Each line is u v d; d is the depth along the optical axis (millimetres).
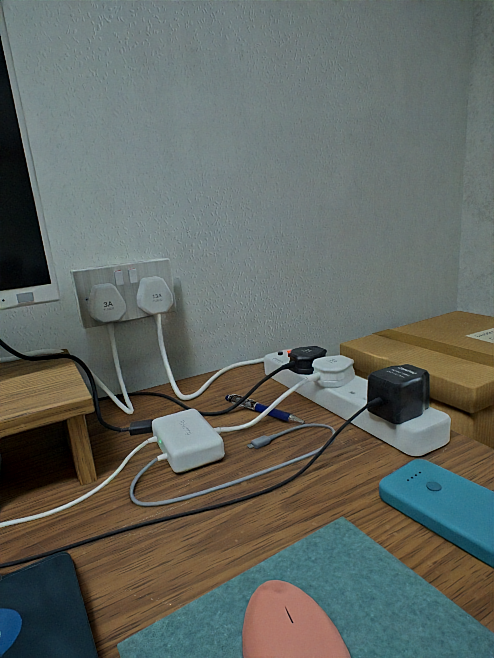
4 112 422
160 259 668
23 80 566
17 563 357
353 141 839
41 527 400
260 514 393
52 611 289
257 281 799
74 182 619
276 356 702
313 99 778
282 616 251
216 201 729
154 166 668
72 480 469
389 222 927
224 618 293
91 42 594
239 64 700
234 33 686
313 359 612
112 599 318
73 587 307
